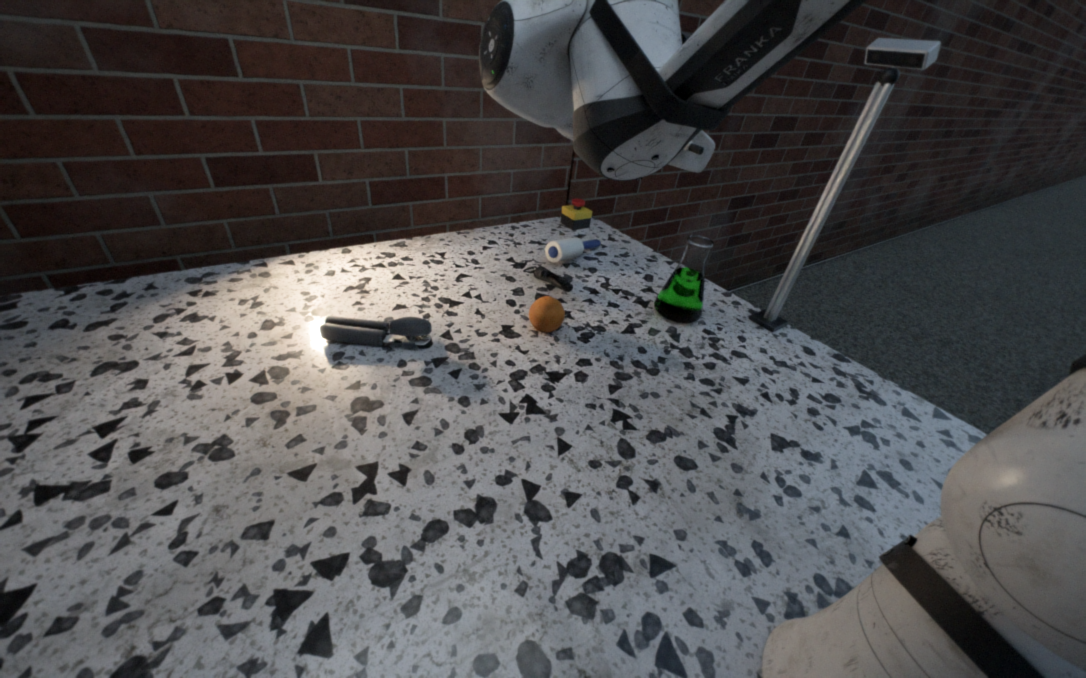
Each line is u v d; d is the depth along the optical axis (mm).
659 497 540
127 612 385
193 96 857
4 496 459
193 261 1007
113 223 893
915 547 284
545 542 477
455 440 583
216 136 910
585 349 786
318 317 785
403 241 1092
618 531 497
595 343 805
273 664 365
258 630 384
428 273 965
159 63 808
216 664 361
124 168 858
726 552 489
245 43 858
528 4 349
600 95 326
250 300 808
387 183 1155
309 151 1017
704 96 290
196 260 1009
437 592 424
